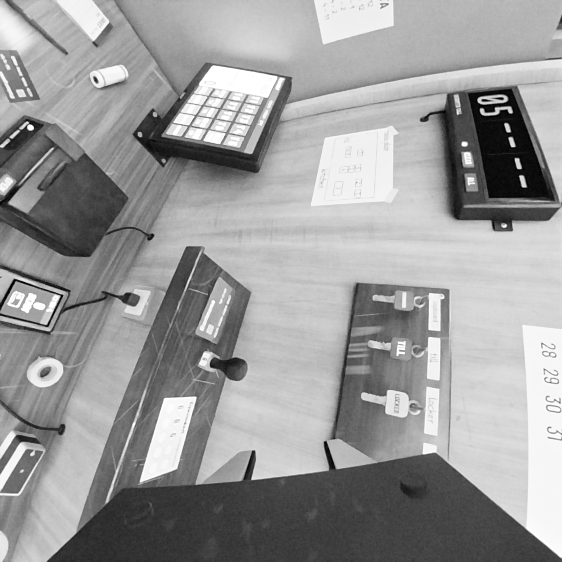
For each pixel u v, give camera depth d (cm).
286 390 33.2
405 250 36.0
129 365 45.0
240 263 46.3
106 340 50.4
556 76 38.7
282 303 39.4
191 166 70.0
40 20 35.2
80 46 42.2
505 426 23.5
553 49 49.1
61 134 32.6
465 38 41.8
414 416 25.9
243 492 5.5
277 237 45.9
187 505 5.2
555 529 18.4
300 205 47.5
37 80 37.1
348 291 36.3
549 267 28.1
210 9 46.7
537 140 32.4
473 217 33.4
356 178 45.5
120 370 45.3
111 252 53.9
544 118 37.1
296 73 56.1
